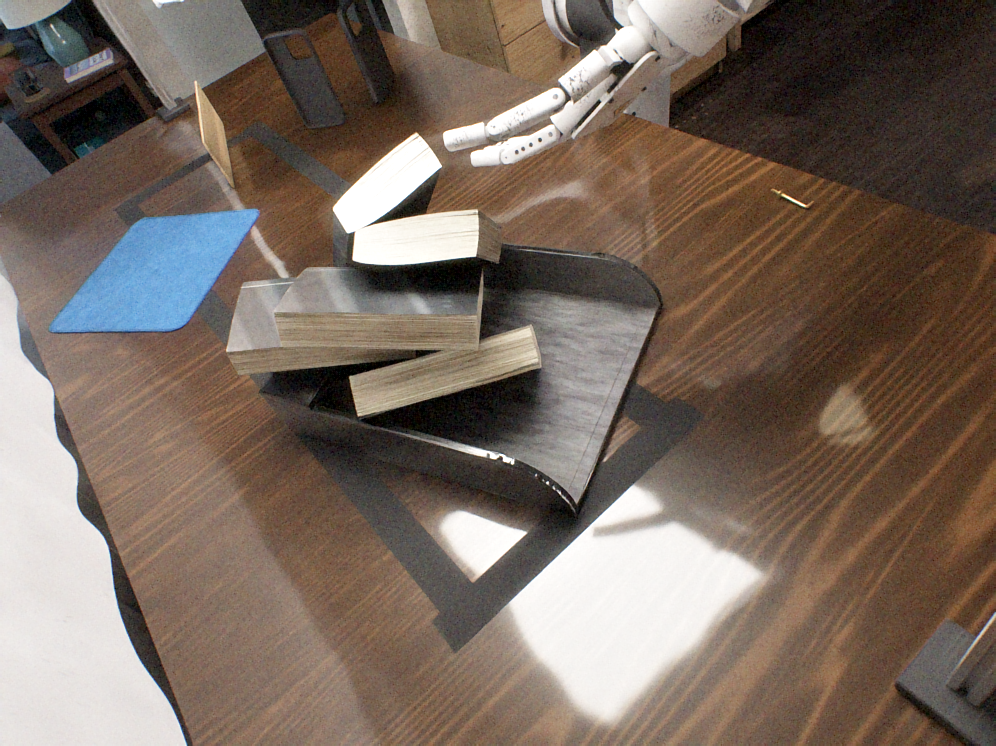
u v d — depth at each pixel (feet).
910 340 2.048
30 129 9.767
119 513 2.450
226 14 9.639
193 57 9.659
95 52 9.222
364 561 2.056
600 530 1.918
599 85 1.575
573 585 1.837
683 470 1.970
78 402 2.931
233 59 9.975
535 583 1.869
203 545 2.257
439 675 1.778
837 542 1.729
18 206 4.421
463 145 1.530
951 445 1.812
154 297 3.291
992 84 6.754
